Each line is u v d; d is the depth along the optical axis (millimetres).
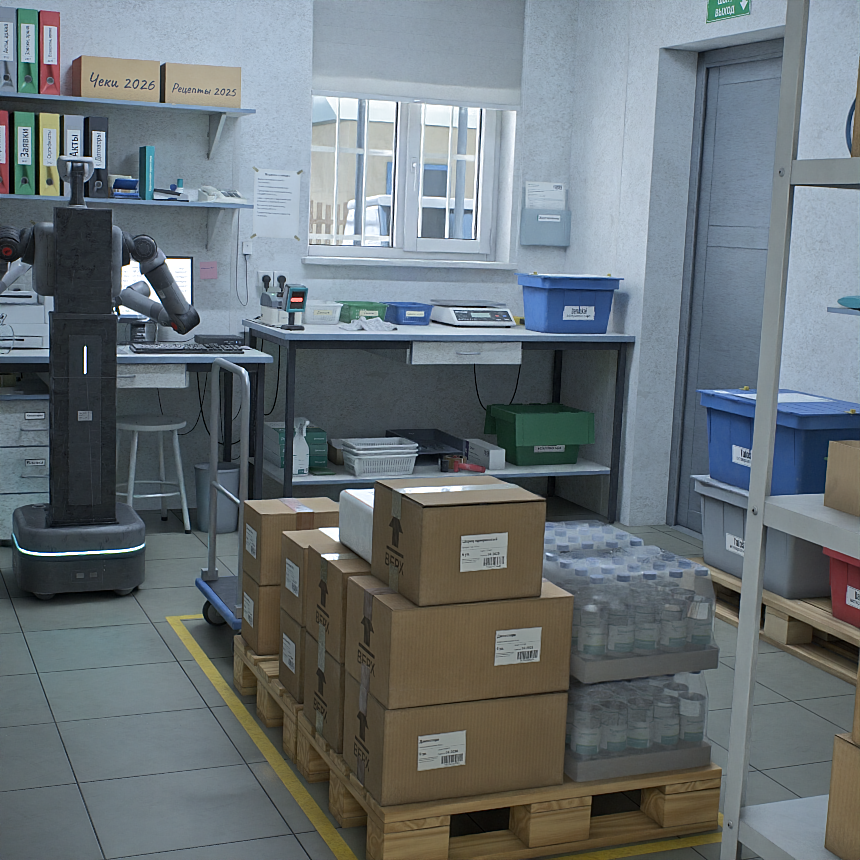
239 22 5878
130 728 3511
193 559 5236
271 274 6072
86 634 4266
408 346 5674
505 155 6549
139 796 3108
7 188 5357
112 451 4633
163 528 5723
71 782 3168
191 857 2826
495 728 2832
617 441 6119
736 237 5688
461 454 6155
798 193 4976
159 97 5696
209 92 5623
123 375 5305
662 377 6086
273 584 3658
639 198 5998
